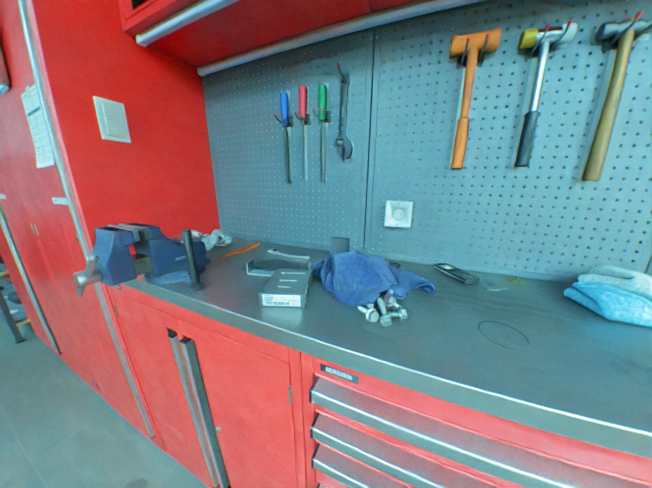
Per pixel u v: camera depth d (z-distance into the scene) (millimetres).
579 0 407
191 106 822
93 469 803
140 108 669
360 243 747
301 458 445
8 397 1056
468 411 263
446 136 569
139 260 470
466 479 283
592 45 417
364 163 673
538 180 513
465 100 505
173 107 761
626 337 328
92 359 942
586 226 496
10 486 711
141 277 543
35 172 659
